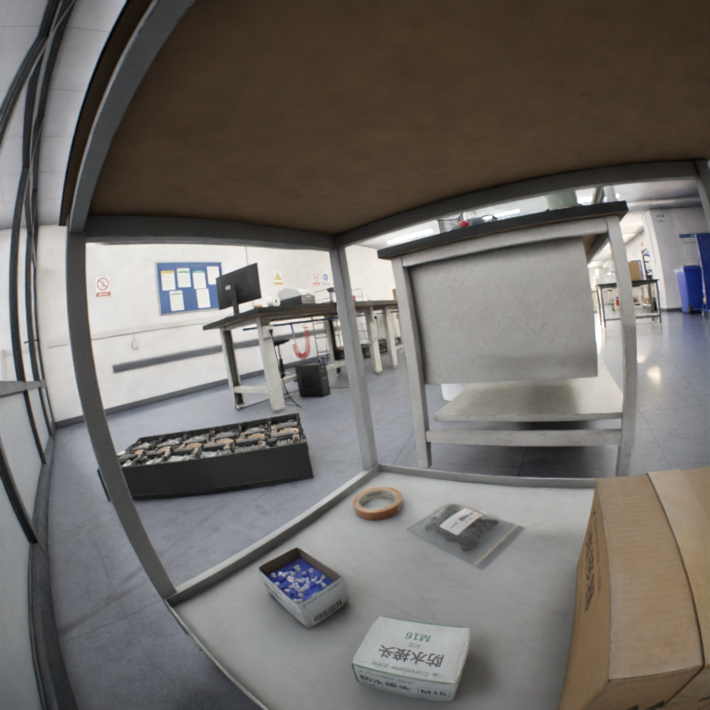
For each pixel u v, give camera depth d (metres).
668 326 3.020
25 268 1.810
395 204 0.536
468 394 1.235
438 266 0.973
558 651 0.174
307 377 2.815
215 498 1.077
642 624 0.083
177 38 0.107
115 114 0.132
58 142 1.426
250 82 0.178
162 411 3.122
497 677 0.174
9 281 1.105
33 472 0.932
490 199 0.472
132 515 0.314
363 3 0.110
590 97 0.179
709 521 0.116
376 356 3.492
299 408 2.459
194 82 0.158
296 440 1.279
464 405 1.099
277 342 3.870
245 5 0.097
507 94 0.209
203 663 0.348
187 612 0.311
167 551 0.721
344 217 0.576
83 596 0.447
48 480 1.140
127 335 3.600
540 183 0.410
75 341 0.282
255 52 0.145
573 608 0.222
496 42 0.139
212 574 0.385
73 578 0.502
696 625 0.050
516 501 0.492
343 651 0.254
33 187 1.704
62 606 0.381
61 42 0.559
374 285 8.411
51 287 2.691
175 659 0.343
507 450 1.107
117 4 0.551
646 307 7.493
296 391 2.998
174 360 4.153
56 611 0.355
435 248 0.921
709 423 0.655
